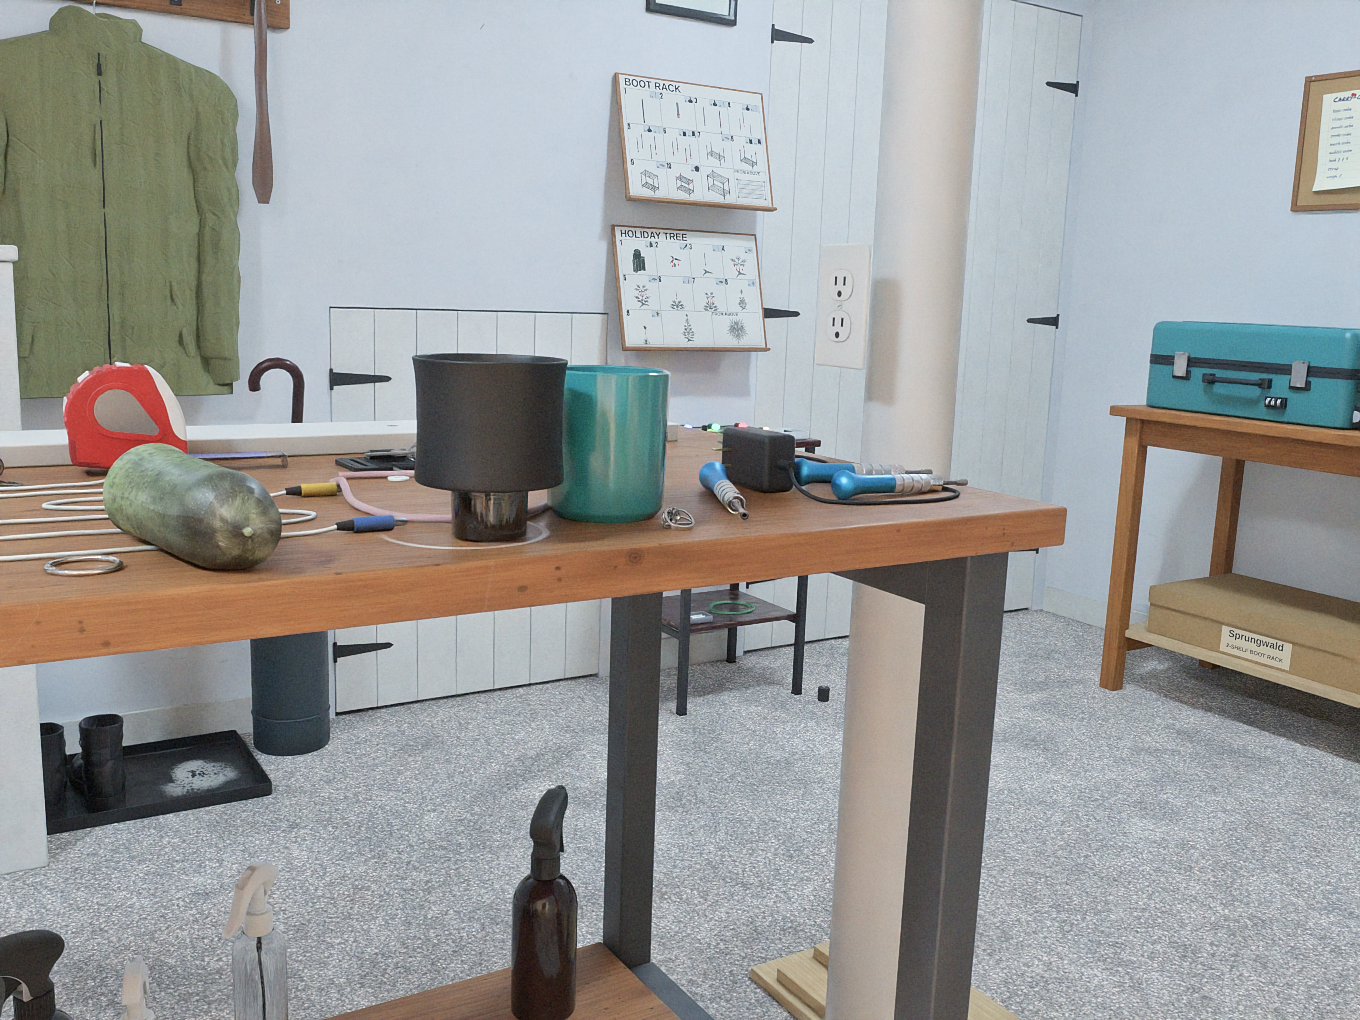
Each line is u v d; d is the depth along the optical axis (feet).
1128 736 9.493
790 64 10.485
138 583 1.911
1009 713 9.936
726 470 3.010
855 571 3.377
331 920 6.330
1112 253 12.323
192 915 6.321
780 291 10.829
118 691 8.407
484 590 2.171
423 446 2.259
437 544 2.279
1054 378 12.898
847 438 11.525
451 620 9.668
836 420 11.417
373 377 8.998
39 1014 3.236
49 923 6.180
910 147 3.688
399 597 2.088
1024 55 11.913
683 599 9.443
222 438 3.228
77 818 7.218
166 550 2.074
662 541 2.382
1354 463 8.686
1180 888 7.012
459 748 8.761
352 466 3.113
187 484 1.984
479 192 9.191
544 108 9.354
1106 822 7.887
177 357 7.941
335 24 8.431
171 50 7.911
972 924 3.184
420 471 2.270
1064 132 12.381
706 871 7.030
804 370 11.119
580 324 9.835
